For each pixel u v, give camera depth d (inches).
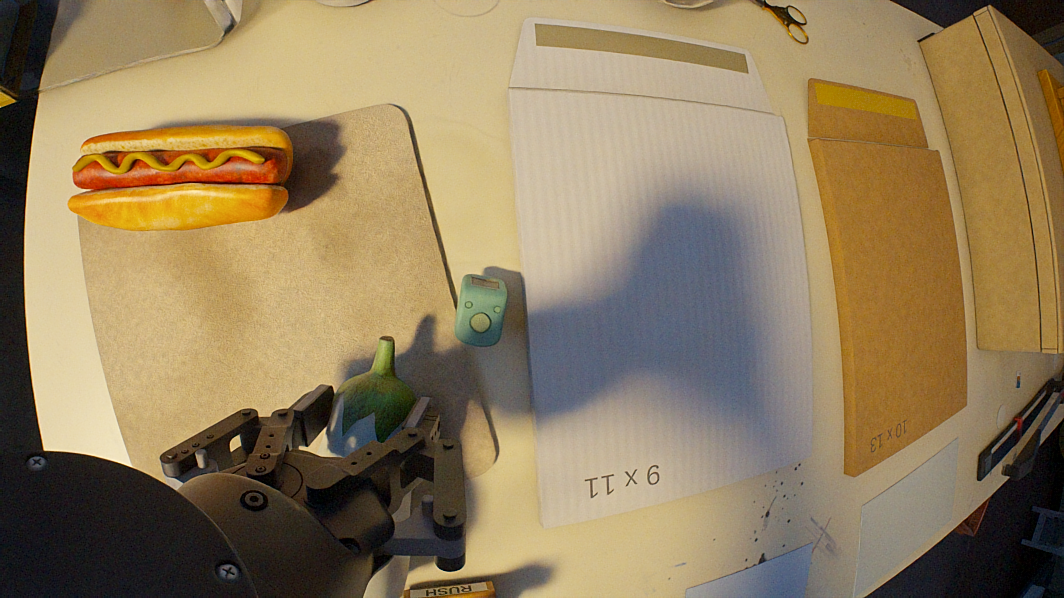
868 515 14.40
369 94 11.26
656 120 12.51
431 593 10.43
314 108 10.94
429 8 11.70
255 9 10.64
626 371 11.91
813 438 13.78
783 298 13.17
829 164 13.82
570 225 11.78
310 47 10.96
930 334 14.89
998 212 14.86
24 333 30.85
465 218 11.64
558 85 12.30
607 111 12.19
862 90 14.96
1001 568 73.22
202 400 9.86
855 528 14.27
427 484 10.93
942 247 15.40
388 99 11.36
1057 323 12.22
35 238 8.98
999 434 17.50
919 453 15.32
